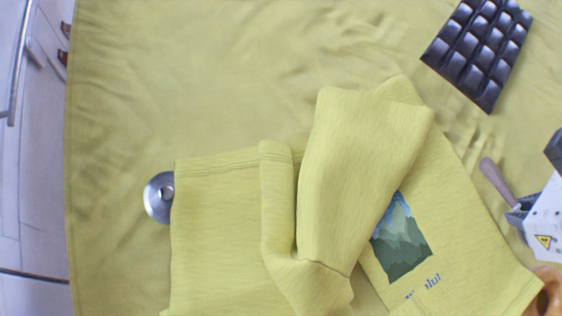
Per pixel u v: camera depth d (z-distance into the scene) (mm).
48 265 565
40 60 626
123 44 564
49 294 543
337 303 425
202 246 464
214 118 528
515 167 525
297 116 534
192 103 534
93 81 541
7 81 529
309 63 564
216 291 433
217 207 482
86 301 435
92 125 516
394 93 536
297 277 406
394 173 482
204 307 422
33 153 588
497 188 495
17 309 433
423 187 503
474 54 581
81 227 467
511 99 566
